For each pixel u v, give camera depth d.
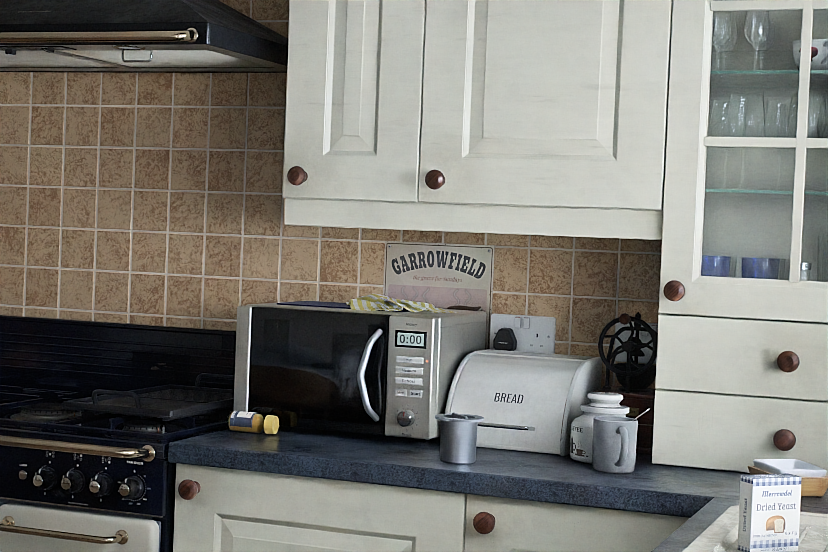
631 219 2.895
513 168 2.958
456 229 3.023
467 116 2.997
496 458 2.872
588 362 3.070
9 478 3.048
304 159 3.120
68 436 2.994
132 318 3.643
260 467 2.842
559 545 2.665
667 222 2.850
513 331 3.287
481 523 2.675
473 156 2.991
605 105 2.895
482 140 2.984
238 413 3.075
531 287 3.281
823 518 2.342
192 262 3.582
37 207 3.737
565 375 3.015
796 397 2.768
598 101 2.895
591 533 2.643
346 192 3.087
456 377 3.066
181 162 3.590
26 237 3.752
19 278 3.759
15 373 3.718
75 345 3.655
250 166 3.523
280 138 3.495
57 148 3.714
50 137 3.721
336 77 3.099
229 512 2.900
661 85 2.851
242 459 2.855
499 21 2.965
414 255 3.376
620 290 3.210
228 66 3.457
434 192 3.018
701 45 2.823
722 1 2.810
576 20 2.909
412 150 3.034
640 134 2.866
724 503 2.478
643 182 2.865
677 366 2.846
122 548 2.921
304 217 3.144
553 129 2.928
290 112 3.131
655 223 2.878
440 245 3.353
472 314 3.196
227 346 3.506
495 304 3.311
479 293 3.322
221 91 3.548
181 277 3.593
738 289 2.804
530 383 3.015
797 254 2.766
